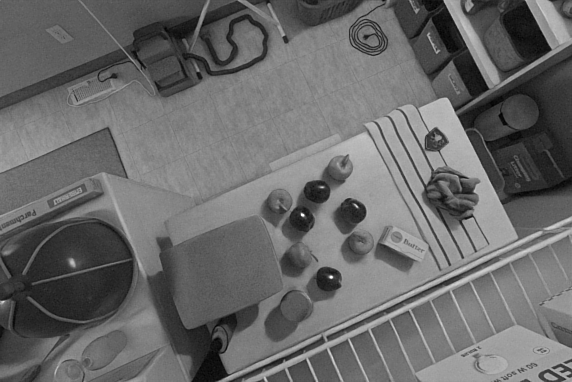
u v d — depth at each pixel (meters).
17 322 0.651
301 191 0.945
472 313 0.795
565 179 1.513
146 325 0.845
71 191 0.826
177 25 1.795
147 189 1.148
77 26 1.528
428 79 1.864
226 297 0.727
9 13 1.335
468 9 1.368
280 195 0.879
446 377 0.285
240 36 1.879
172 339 0.851
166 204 1.281
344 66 1.867
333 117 1.839
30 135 1.818
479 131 1.778
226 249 0.738
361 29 1.888
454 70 1.594
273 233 0.934
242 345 0.905
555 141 1.583
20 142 1.814
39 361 0.836
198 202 1.791
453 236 0.934
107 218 0.870
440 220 0.938
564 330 0.298
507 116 1.560
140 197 1.055
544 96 1.538
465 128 1.839
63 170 1.792
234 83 1.853
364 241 0.875
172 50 1.634
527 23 1.348
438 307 0.904
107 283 0.735
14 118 1.826
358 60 1.871
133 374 0.686
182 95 1.845
